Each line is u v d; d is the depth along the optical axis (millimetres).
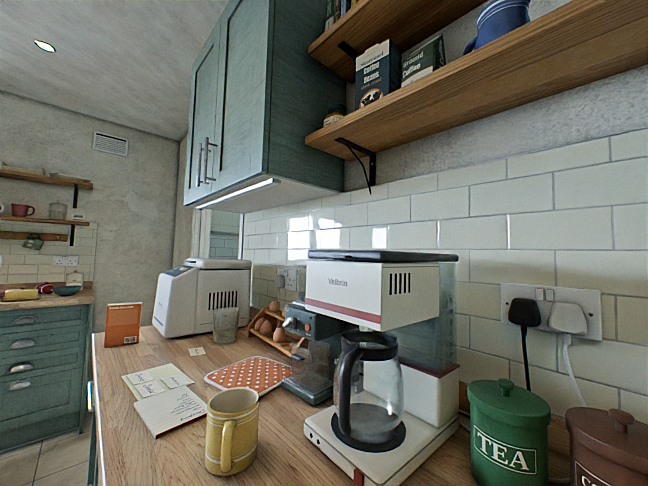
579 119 485
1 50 1540
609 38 381
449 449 465
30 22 1342
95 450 1027
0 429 1543
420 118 615
